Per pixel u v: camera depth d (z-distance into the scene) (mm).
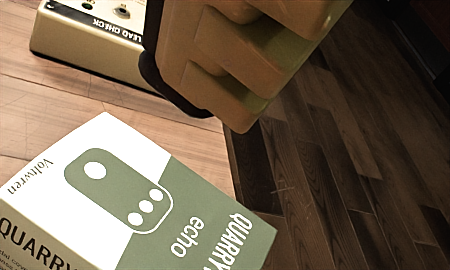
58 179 238
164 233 247
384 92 2827
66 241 216
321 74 2553
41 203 224
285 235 1520
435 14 3714
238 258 260
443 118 3019
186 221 260
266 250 274
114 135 279
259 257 268
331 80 2563
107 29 388
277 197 1634
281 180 1714
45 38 380
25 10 428
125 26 405
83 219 229
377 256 1681
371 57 3156
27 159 317
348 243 1651
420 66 3570
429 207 2116
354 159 2084
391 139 2417
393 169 2200
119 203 246
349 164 2033
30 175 232
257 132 1854
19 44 392
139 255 230
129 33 400
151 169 275
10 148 316
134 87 428
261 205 1564
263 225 288
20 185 225
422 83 3307
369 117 2472
